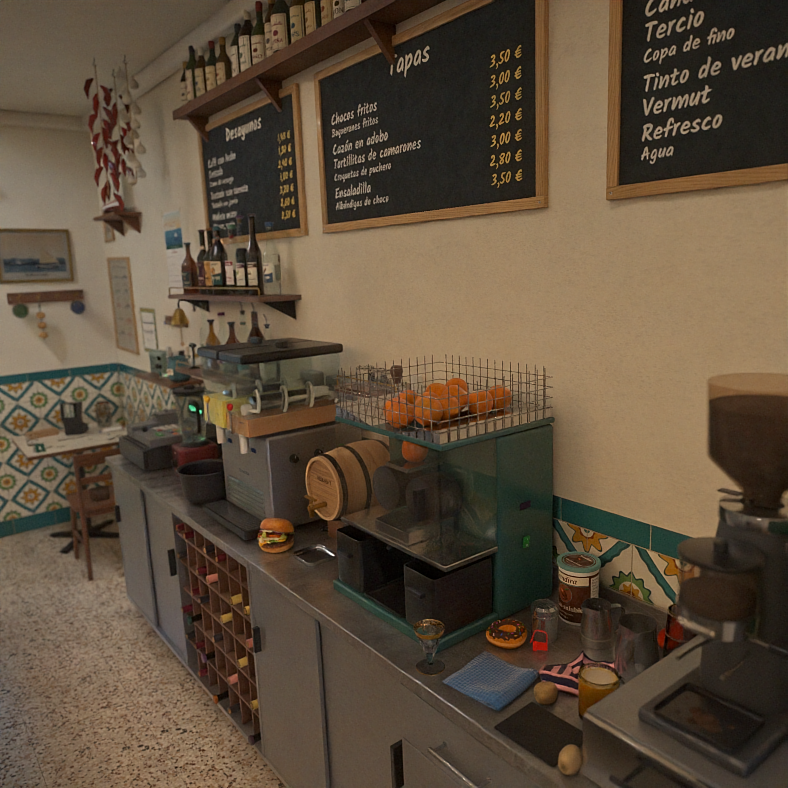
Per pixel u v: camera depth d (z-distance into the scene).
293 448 2.408
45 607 3.870
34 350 4.921
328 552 2.257
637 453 1.697
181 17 3.053
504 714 1.423
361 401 1.958
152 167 4.075
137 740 2.734
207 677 2.936
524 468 1.760
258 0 2.689
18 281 4.789
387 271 2.397
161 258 4.181
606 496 1.791
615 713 1.214
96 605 3.869
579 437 1.833
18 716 2.914
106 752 2.672
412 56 2.119
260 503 2.449
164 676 3.161
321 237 2.705
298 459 2.406
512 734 1.353
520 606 1.821
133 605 3.852
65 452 4.388
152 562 3.299
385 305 2.436
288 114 2.747
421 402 1.715
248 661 2.477
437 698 1.491
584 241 1.729
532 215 1.849
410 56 2.126
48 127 4.758
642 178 1.567
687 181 1.475
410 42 2.116
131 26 3.138
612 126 1.598
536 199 1.806
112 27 3.141
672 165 1.505
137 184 4.330
